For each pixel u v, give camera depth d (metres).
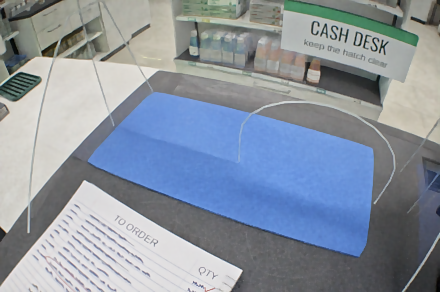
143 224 0.281
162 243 0.267
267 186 0.323
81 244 0.262
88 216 0.285
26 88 0.580
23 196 0.356
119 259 0.253
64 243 0.262
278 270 0.257
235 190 0.321
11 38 1.820
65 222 0.279
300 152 0.359
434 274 0.229
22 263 0.240
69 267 0.243
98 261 0.250
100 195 0.295
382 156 0.356
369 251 0.262
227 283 0.238
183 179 0.333
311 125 0.402
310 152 0.358
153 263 0.251
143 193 0.325
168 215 0.304
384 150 0.364
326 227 0.282
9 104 0.544
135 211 0.308
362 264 0.253
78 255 0.253
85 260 0.250
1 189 0.364
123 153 0.365
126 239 0.269
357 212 0.292
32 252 0.251
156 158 0.357
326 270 0.253
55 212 0.304
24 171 0.391
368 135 0.386
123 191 0.327
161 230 0.277
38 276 0.232
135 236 0.271
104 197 0.295
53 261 0.246
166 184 0.328
